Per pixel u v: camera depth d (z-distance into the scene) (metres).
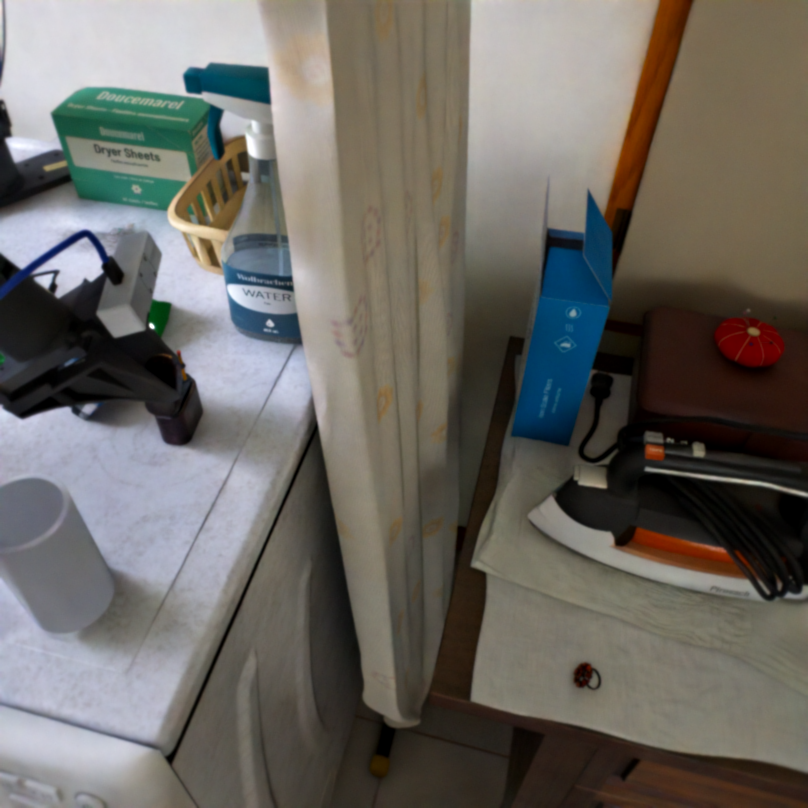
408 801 1.348
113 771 0.481
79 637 0.533
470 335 1.240
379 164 0.538
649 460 0.736
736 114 0.852
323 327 0.550
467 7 0.773
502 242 1.094
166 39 0.995
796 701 0.731
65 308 0.566
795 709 0.725
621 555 0.802
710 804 0.818
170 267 0.830
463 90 0.825
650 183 0.937
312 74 0.419
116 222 0.886
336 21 0.411
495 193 1.040
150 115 0.838
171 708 0.507
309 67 0.418
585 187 1.000
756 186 0.906
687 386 0.870
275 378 0.717
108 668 0.522
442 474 1.016
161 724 0.499
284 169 0.472
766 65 0.808
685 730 0.709
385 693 1.029
